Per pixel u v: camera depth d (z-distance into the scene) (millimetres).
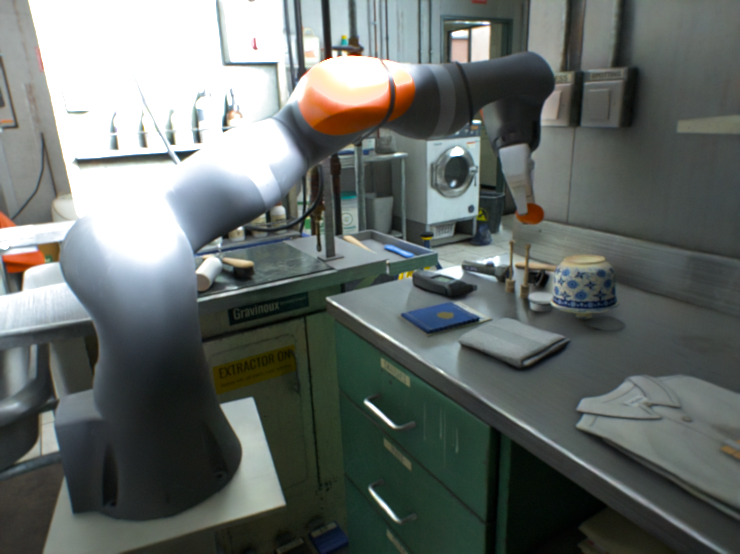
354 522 1214
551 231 1228
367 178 4919
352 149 4475
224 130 1419
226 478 824
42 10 1140
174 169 786
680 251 976
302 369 1295
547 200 1245
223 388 1195
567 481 808
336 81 802
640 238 1060
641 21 975
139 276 665
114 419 749
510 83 953
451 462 808
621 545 742
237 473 848
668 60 947
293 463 1353
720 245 932
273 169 794
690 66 918
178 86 1333
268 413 1276
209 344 1152
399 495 985
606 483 551
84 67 1219
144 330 687
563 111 1109
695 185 949
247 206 791
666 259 1002
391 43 4699
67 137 1222
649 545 738
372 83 817
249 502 785
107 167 1295
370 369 987
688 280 973
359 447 1104
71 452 760
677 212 986
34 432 1011
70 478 765
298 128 886
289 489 1368
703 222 949
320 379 1331
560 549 804
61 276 1709
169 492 763
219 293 1097
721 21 864
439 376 785
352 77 804
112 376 720
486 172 7618
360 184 1711
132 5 1237
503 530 758
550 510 803
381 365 944
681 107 944
